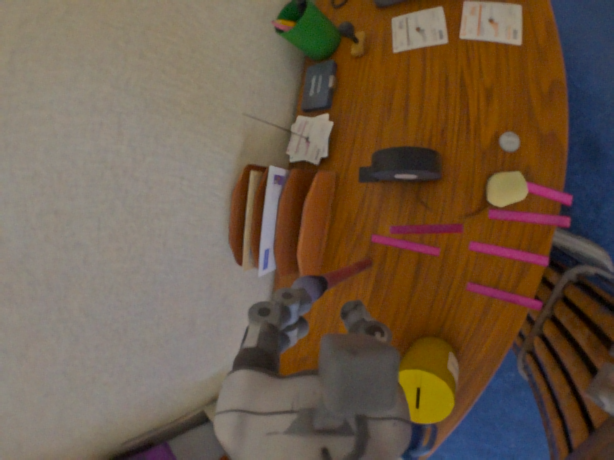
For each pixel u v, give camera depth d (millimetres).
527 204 176
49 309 156
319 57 329
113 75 163
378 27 262
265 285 464
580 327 180
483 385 205
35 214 135
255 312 137
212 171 309
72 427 159
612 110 309
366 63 287
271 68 331
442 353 216
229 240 334
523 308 180
